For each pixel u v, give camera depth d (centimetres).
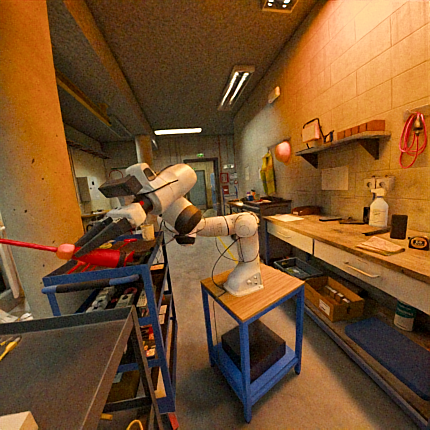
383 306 121.6
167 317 100.6
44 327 40.9
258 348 93.9
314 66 160.4
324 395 86.5
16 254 78.9
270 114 251.9
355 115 129.3
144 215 36.2
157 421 47.9
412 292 62.7
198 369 108.5
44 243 80.9
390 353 84.6
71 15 107.1
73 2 108.1
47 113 80.2
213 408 86.8
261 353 90.8
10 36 66.0
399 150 104.1
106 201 504.0
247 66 228.4
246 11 150.8
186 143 536.7
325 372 97.9
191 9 145.0
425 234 92.7
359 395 83.8
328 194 166.5
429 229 93.7
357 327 103.8
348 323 111.6
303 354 110.9
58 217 84.9
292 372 100.6
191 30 167.3
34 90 74.7
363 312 119.0
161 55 197.3
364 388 86.5
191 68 226.0
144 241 106.7
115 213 35.2
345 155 143.0
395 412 74.0
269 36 181.8
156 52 191.8
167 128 445.2
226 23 162.4
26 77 71.8
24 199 75.4
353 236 102.5
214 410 85.8
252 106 307.1
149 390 45.7
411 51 88.7
